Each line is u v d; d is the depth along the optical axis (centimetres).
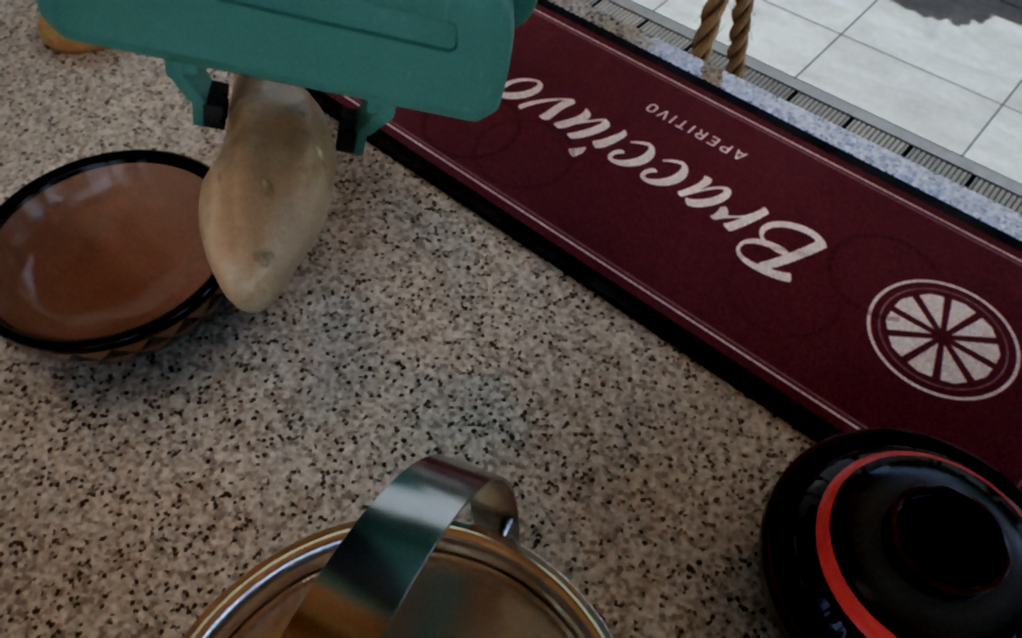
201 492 43.1
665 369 47.9
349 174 57.2
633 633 39.0
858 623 31.8
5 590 40.0
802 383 46.9
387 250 53.1
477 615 26.6
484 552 27.1
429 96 38.5
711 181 56.5
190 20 34.6
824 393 46.5
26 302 45.6
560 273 52.1
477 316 50.0
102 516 42.3
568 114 60.5
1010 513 34.1
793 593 33.7
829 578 32.7
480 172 56.8
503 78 37.9
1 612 39.3
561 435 45.2
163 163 49.3
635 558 41.2
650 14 228.5
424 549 16.3
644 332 49.4
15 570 40.6
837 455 36.9
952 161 194.3
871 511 33.7
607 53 64.9
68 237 48.9
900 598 31.7
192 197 49.6
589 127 59.7
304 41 35.7
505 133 59.2
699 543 41.7
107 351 41.6
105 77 63.3
